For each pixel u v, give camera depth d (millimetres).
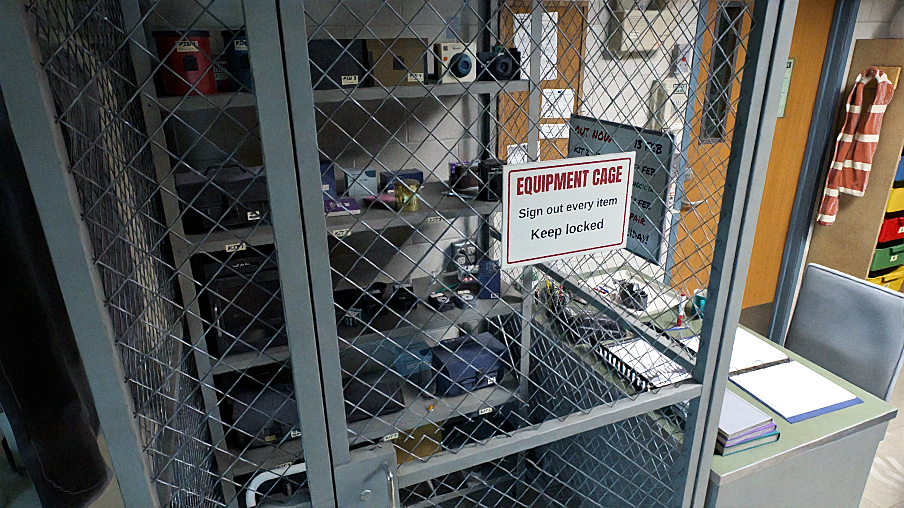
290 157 757
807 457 1556
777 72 1040
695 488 1392
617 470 1850
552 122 2308
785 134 2969
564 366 2068
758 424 1511
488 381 2157
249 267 1649
